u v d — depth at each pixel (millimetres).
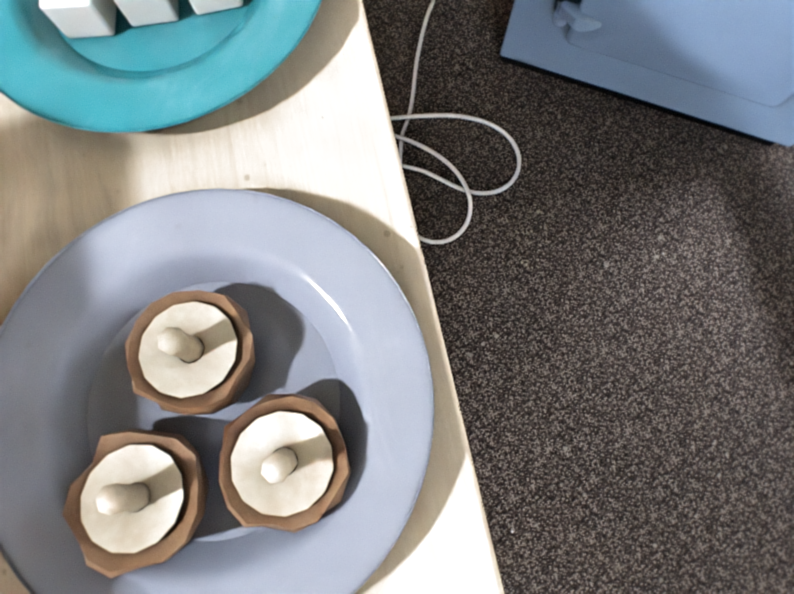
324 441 209
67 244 232
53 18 253
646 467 933
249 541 217
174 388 211
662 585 893
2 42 256
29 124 265
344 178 257
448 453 231
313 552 208
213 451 227
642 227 1023
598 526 914
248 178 258
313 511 205
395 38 1113
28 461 216
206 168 259
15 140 263
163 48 267
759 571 896
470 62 1100
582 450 940
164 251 234
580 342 979
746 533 909
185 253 235
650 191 1038
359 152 260
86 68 259
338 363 232
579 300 995
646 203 1033
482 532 224
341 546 208
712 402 955
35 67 253
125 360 235
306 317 238
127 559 198
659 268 1007
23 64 254
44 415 221
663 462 934
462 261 1013
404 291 245
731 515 915
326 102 266
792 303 990
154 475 208
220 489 224
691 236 1019
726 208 1030
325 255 232
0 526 210
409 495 211
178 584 207
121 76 257
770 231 1020
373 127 263
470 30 1116
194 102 248
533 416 953
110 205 256
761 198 1033
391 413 219
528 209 1033
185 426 229
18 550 208
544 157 1055
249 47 254
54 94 250
